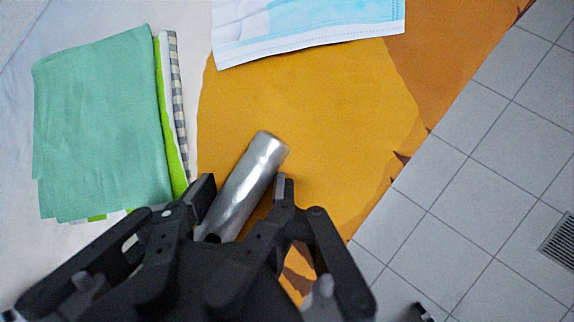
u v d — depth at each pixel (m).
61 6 0.235
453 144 0.934
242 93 0.190
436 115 0.160
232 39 0.188
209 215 0.151
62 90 0.207
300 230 0.119
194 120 0.195
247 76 0.190
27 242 0.213
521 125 0.898
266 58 0.189
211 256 0.095
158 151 0.176
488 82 0.934
